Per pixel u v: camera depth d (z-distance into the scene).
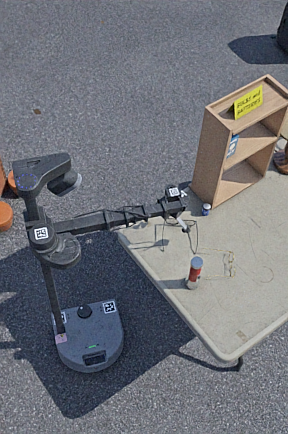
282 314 2.271
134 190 3.513
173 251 2.419
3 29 4.335
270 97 2.228
